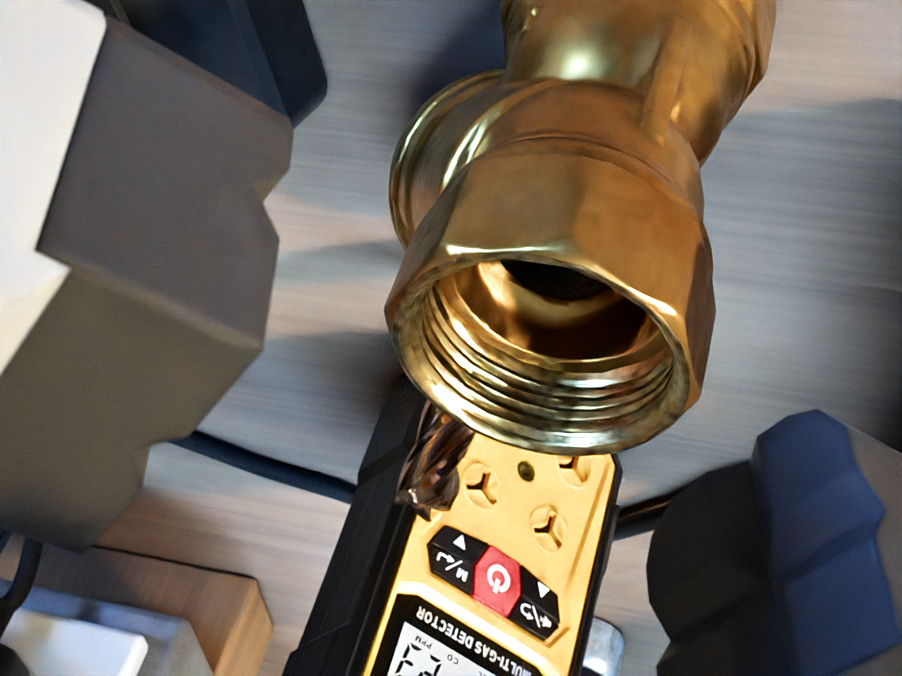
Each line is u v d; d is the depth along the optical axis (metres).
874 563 0.070
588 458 0.344
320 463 0.411
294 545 0.456
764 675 0.074
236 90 0.060
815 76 0.255
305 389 0.383
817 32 0.248
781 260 0.294
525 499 0.326
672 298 0.176
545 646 0.310
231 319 0.051
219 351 0.051
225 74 0.272
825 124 0.263
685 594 0.082
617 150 0.190
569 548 0.328
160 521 0.470
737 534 0.081
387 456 0.322
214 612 0.473
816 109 0.261
